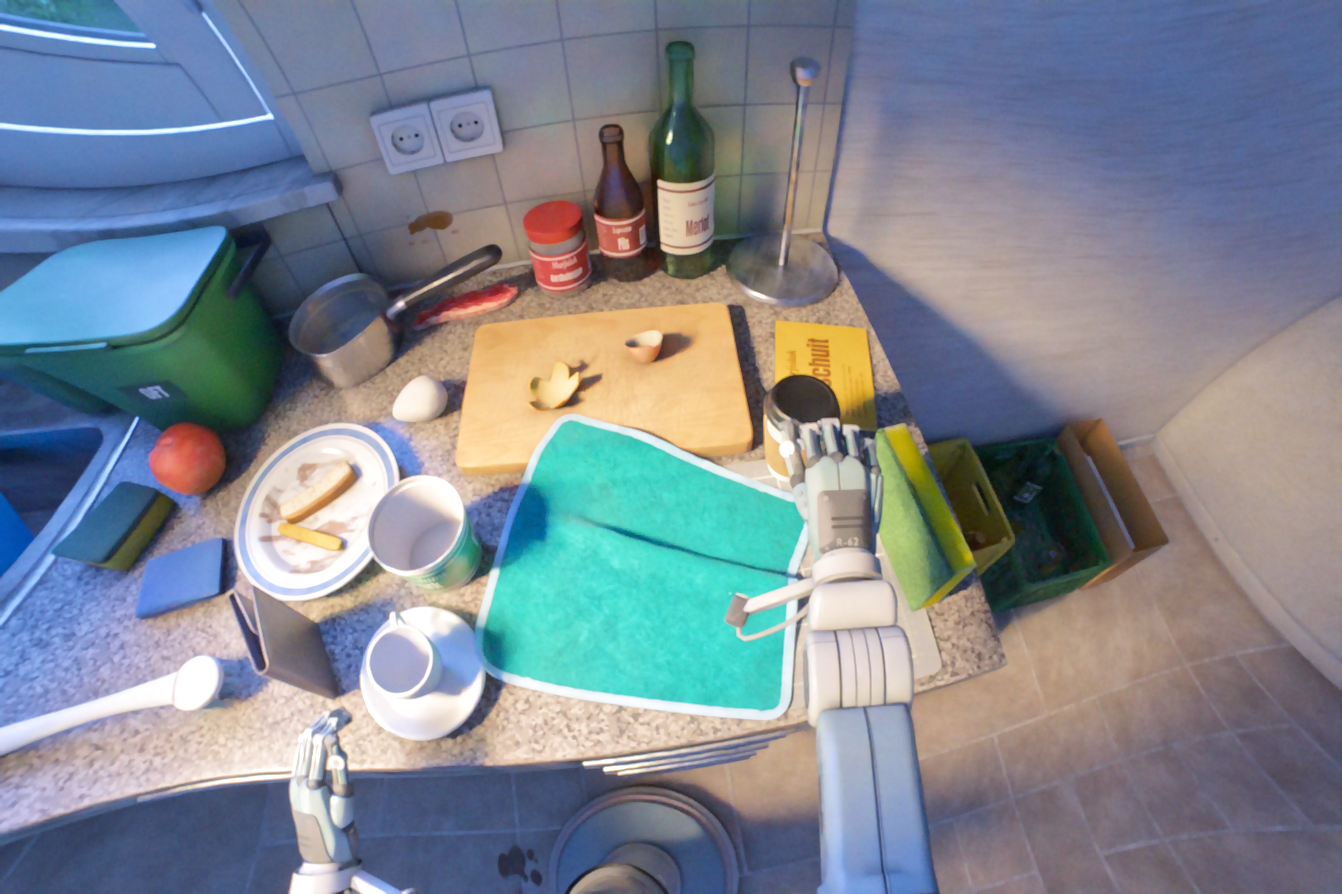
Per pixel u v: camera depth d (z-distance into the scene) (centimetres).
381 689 40.2
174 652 46.6
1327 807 109.8
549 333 65.3
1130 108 65.1
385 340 64.4
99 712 40.9
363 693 43.7
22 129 55.0
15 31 49.6
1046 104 63.7
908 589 48.8
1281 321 117.1
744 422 58.1
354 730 43.5
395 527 50.4
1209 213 83.5
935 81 60.6
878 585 32.4
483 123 57.5
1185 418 149.7
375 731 43.6
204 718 43.3
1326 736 116.8
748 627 48.6
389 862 106.9
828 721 28.4
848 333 67.1
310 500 54.1
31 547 53.0
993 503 126.7
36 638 47.7
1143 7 55.3
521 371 62.3
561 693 45.8
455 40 49.0
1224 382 135.4
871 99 62.5
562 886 94.4
